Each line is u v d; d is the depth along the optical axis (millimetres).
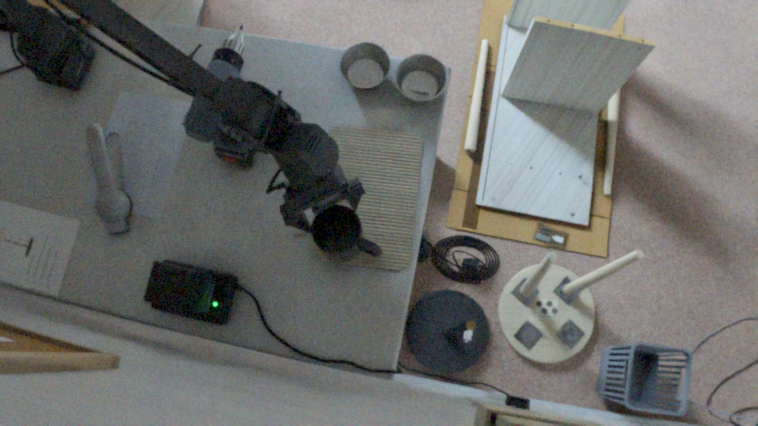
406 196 977
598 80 1555
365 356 912
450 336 1573
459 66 1835
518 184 1704
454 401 1114
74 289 951
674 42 1845
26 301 1119
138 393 437
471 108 1765
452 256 1675
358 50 1028
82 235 976
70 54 998
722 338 1587
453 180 1735
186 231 973
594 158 1737
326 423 512
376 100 1027
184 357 827
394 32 1874
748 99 1785
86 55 1035
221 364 858
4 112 1046
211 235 970
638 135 1760
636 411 1543
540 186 1701
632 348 1361
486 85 1809
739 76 1808
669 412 1316
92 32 1085
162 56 671
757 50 1834
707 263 1647
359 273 947
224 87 709
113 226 954
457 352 1577
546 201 1689
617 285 1639
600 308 1623
